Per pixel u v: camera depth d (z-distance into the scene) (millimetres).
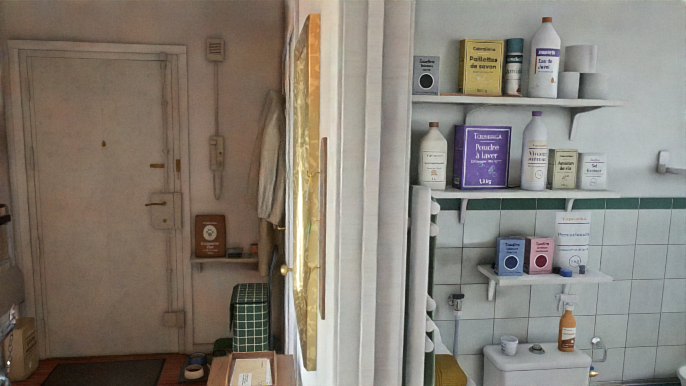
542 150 1927
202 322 3874
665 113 2181
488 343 2212
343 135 833
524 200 2142
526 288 2200
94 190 3639
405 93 837
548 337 2246
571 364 2060
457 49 2025
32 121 3521
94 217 3665
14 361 3415
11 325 2392
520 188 1985
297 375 2124
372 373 885
